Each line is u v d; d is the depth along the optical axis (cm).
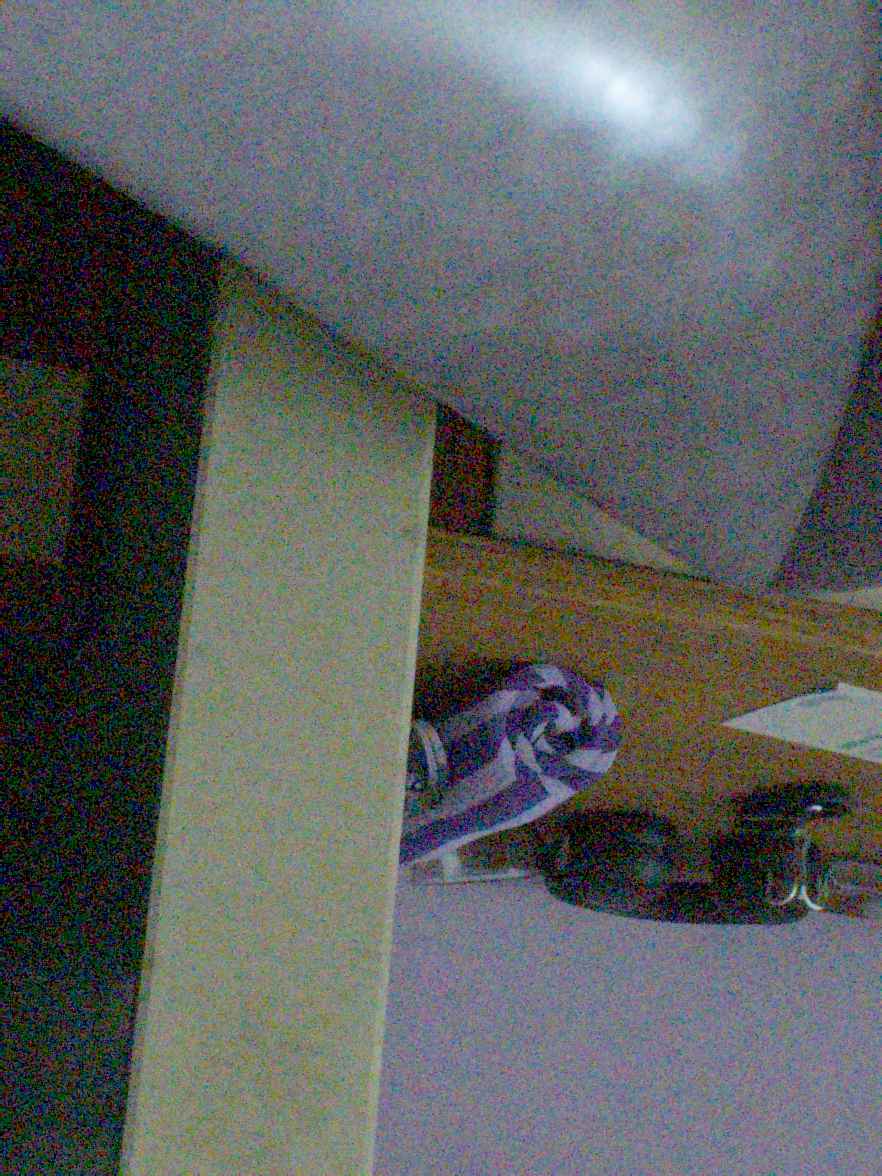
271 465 135.1
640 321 118.5
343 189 106.2
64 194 167.4
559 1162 197.1
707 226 116.4
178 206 105.7
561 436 124.0
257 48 99.8
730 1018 203.7
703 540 134.9
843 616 149.8
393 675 134.2
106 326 156.7
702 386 123.7
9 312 179.5
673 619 147.1
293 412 136.2
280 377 136.4
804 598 149.4
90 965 136.3
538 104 106.9
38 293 170.0
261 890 129.5
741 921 190.1
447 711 160.7
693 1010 203.0
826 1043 205.5
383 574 135.4
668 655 152.8
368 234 108.7
